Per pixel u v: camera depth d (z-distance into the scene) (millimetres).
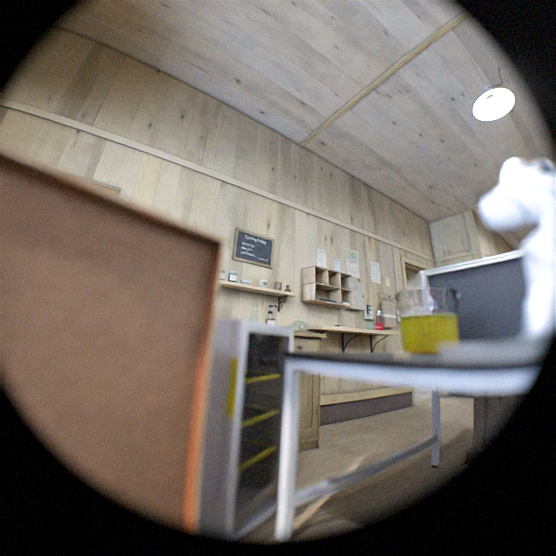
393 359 714
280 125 3170
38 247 515
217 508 786
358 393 2753
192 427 699
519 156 3009
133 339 638
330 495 1176
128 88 2341
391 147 3284
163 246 754
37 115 1826
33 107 1816
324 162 3632
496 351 495
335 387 2679
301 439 1797
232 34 2204
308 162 3443
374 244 3735
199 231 814
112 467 520
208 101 2820
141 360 641
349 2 1850
